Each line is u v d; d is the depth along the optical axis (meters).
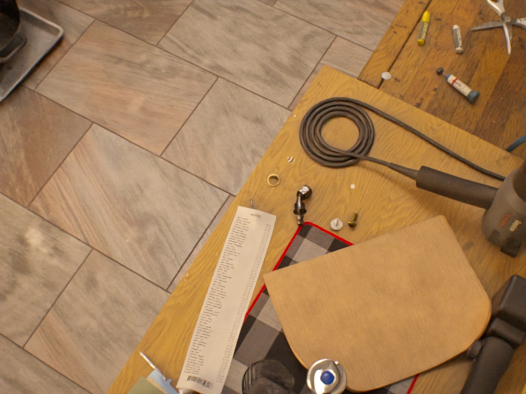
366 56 2.359
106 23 2.417
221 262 1.062
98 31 2.398
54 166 2.159
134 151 2.185
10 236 2.051
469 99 1.246
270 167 1.137
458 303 1.025
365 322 1.015
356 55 2.361
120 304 1.963
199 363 0.992
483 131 1.231
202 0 2.463
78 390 1.851
